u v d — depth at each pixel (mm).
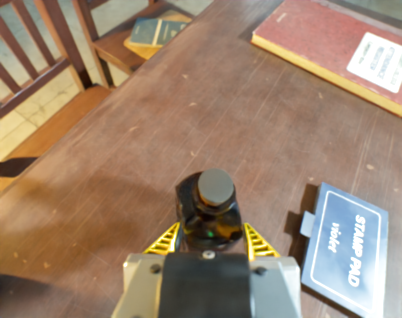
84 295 270
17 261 285
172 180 346
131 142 376
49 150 363
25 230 303
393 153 384
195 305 105
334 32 511
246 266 115
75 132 382
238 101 429
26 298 266
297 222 321
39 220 310
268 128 400
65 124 735
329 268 280
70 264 285
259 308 112
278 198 338
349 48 484
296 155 375
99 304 266
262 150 378
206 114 411
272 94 441
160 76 454
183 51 494
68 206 320
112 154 364
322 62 459
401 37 511
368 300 265
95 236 302
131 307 115
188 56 487
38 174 342
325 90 452
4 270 279
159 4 1098
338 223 308
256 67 477
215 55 491
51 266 283
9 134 1190
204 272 113
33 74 642
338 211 316
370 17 588
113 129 387
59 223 309
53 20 608
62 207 320
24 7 549
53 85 1370
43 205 320
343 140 394
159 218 317
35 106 1287
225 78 458
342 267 281
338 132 402
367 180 358
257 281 129
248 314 102
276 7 594
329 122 412
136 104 416
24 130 1206
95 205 323
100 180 341
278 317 107
